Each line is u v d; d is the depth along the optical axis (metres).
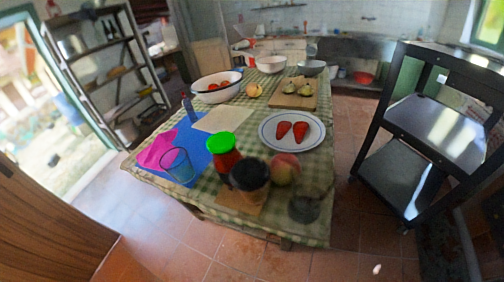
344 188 1.119
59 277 0.477
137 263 0.821
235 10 2.319
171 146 0.568
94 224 0.780
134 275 0.753
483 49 0.740
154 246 0.925
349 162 1.298
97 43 1.324
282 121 0.591
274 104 0.687
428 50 0.370
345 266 0.717
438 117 0.628
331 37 1.713
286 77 0.990
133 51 1.817
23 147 3.085
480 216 0.479
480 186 0.600
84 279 0.628
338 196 1.079
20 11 0.484
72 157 2.012
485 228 0.421
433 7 1.202
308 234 0.296
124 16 1.519
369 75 2.114
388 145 1.125
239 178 0.291
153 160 0.525
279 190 0.389
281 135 0.533
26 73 2.638
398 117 0.677
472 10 0.757
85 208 1.187
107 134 1.664
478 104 0.637
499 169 0.466
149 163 0.522
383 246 0.740
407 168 0.925
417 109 0.708
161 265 0.822
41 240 0.441
